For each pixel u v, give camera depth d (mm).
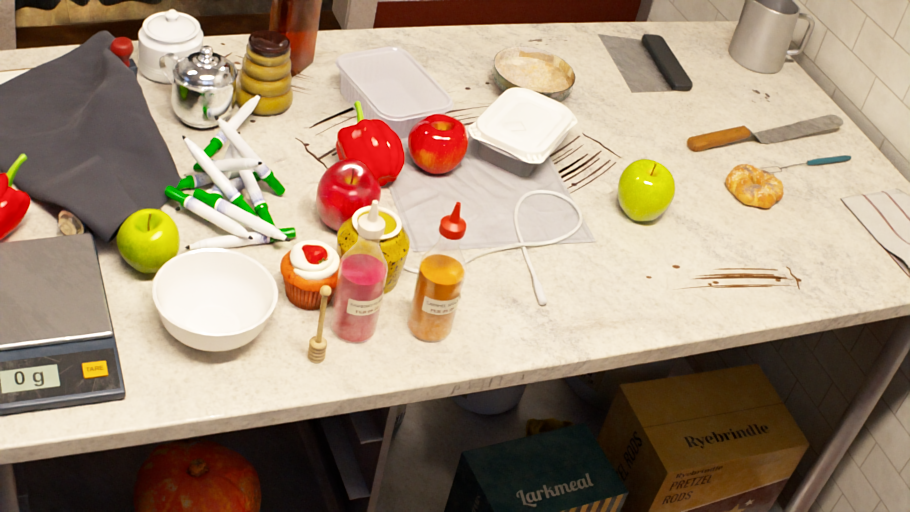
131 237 1302
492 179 1623
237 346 1256
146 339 1277
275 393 1258
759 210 1700
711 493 2003
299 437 1749
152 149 1467
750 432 2003
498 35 1930
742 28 2000
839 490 2128
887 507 2006
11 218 1317
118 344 1263
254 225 1414
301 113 1654
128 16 3413
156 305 1236
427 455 2136
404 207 1538
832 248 1667
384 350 1339
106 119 1464
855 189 1801
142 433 1190
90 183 1389
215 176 1441
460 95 1769
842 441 1964
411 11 3603
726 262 1590
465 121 1719
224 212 1422
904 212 1768
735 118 1884
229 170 1440
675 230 1621
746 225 1665
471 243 1510
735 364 2405
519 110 1670
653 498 1947
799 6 2086
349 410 1292
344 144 1522
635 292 1504
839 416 2111
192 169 1514
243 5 3579
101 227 1329
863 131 1972
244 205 1447
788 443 2000
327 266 1333
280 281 1390
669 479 1914
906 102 1865
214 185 1458
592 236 1571
